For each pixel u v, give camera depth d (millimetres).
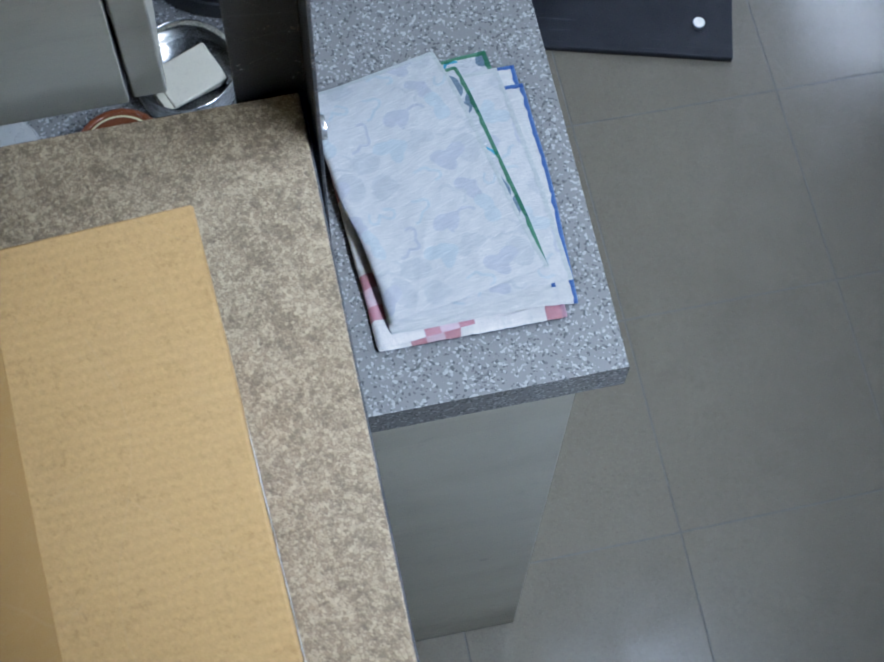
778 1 2595
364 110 1473
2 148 811
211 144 814
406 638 733
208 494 599
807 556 2292
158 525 595
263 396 770
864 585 2279
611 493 2317
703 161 2496
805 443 2348
